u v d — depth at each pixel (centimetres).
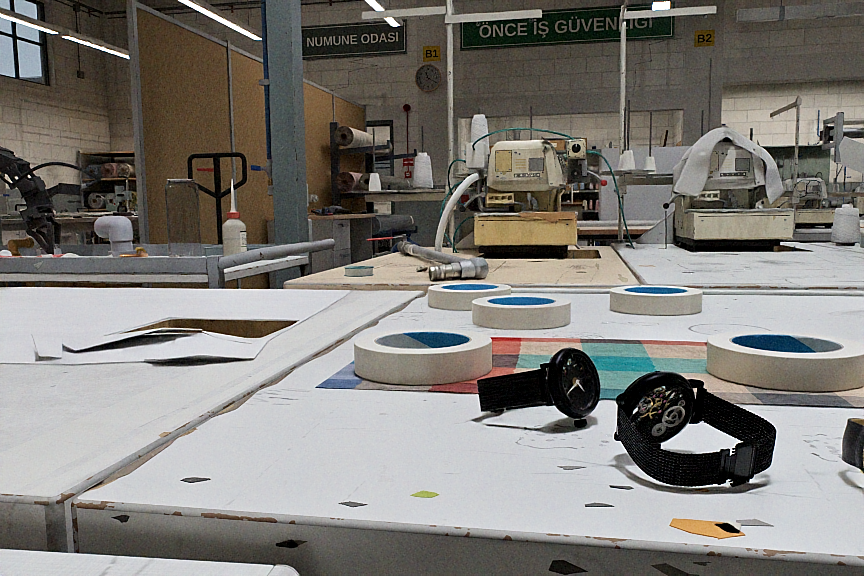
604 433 42.8
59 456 40.1
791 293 104.2
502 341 71.5
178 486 35.6
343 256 584.7
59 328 83.3
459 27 969.5
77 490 35.7
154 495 34.5
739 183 189.8
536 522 31.0
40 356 64.9
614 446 40.5
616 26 928.8
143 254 163.2
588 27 935.6
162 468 38.1
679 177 195.5
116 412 48.7
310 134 680.0
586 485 35.0
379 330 79.8
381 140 795.6
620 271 132.6
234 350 68.8
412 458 39.1
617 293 90.5
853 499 32.9
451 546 30.5
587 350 66.8
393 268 146.2
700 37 912.9
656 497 33.4
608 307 95.0
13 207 902.7
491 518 31.4
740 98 1188.2
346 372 59.1
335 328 81.6
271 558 32.2
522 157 175.7
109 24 1067.0
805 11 441.4
